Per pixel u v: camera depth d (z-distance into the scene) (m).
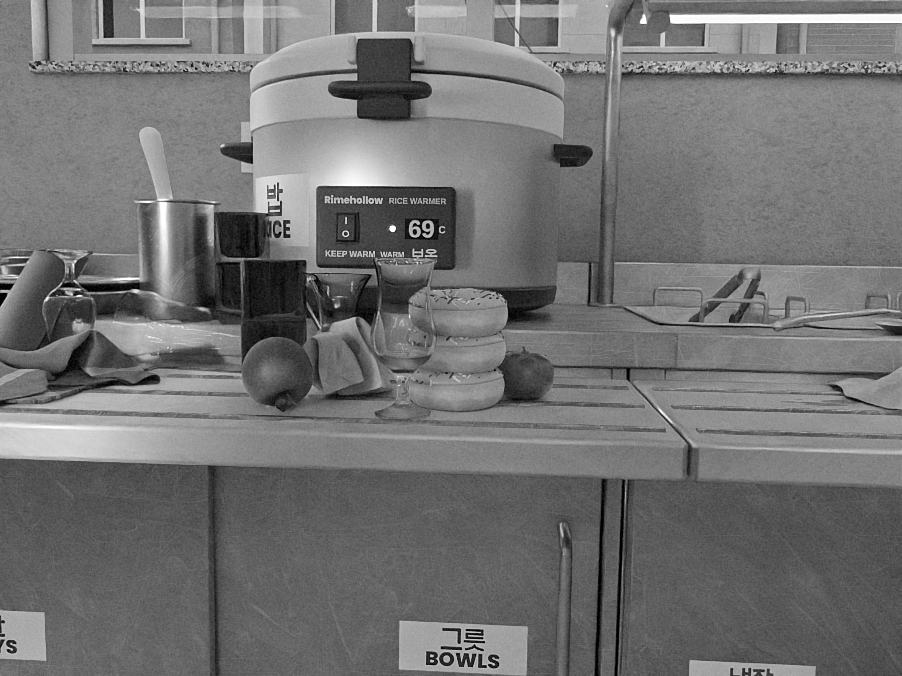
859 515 0.920
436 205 0.949
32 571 1.057
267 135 1.035
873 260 1.449
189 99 1.501
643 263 1.448
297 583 1.059
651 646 0.952
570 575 0.963
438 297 0.737
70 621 1.061
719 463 0.635
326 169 0.975
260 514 1.053
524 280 1.037
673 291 1.449
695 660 0.950
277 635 1.068
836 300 1.431
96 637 1.061
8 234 1.551
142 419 0.685
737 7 0.941
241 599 1.067
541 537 1.031
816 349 0.944
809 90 1.427
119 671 1.064
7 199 1.544
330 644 1.065
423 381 0.739
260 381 0.716
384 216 0.954
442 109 0.953
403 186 0.953
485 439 0.646
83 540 1.048
